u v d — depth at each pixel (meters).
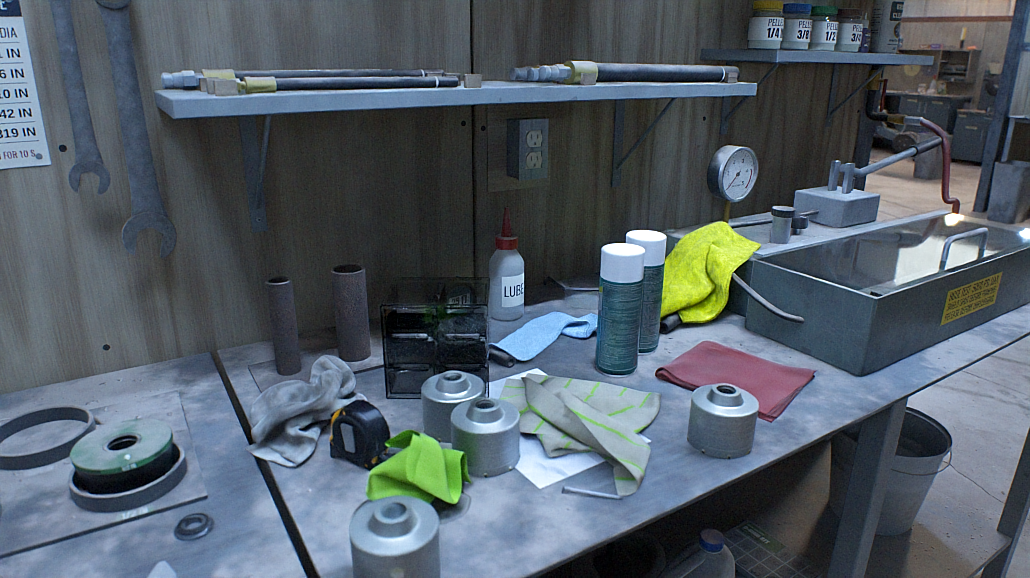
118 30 0.822
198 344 1.027
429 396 0.788
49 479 0.704
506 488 0.714
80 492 0.653
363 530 0.563
